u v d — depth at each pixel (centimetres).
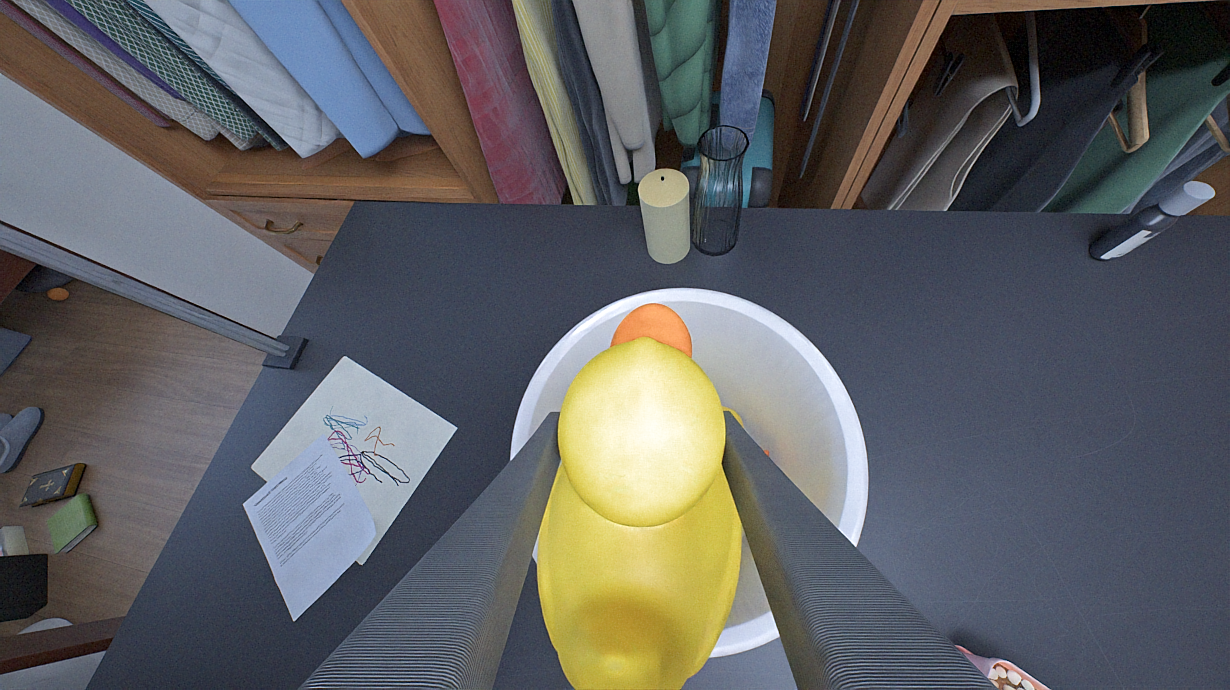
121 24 77.2
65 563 142.8
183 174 109.7
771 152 95.4
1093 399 51.9
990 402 53.5
